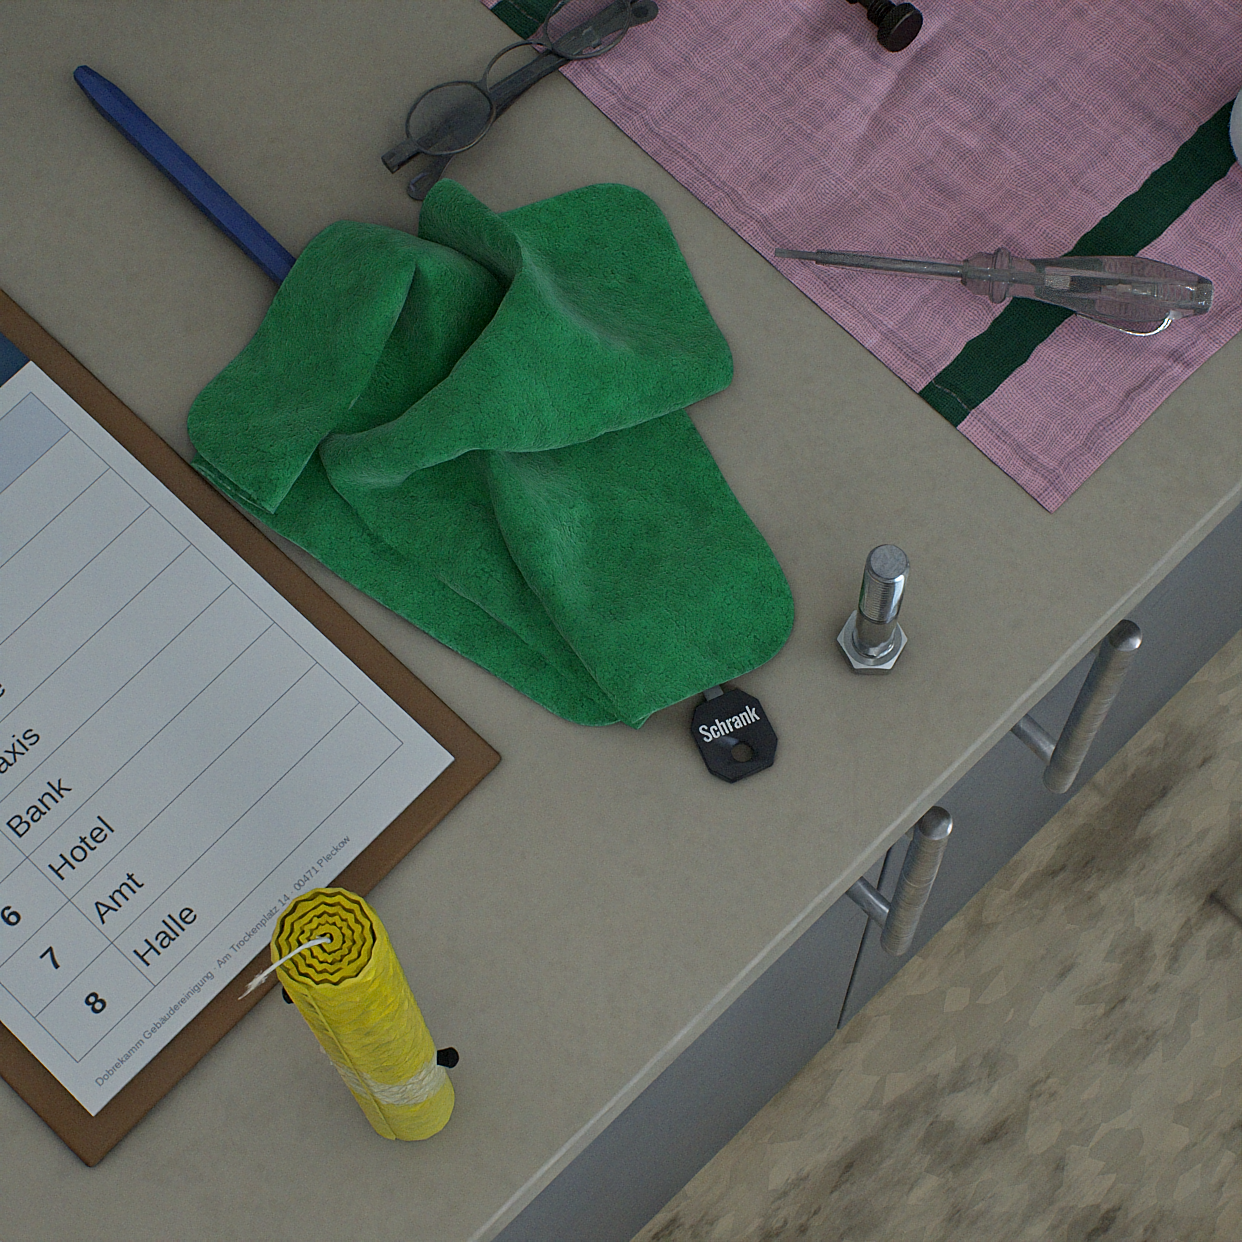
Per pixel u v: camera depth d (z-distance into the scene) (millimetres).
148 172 879
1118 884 1615
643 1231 1548
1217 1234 1544
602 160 879
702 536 827
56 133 885
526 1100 774
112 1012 779
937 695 815
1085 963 1599
